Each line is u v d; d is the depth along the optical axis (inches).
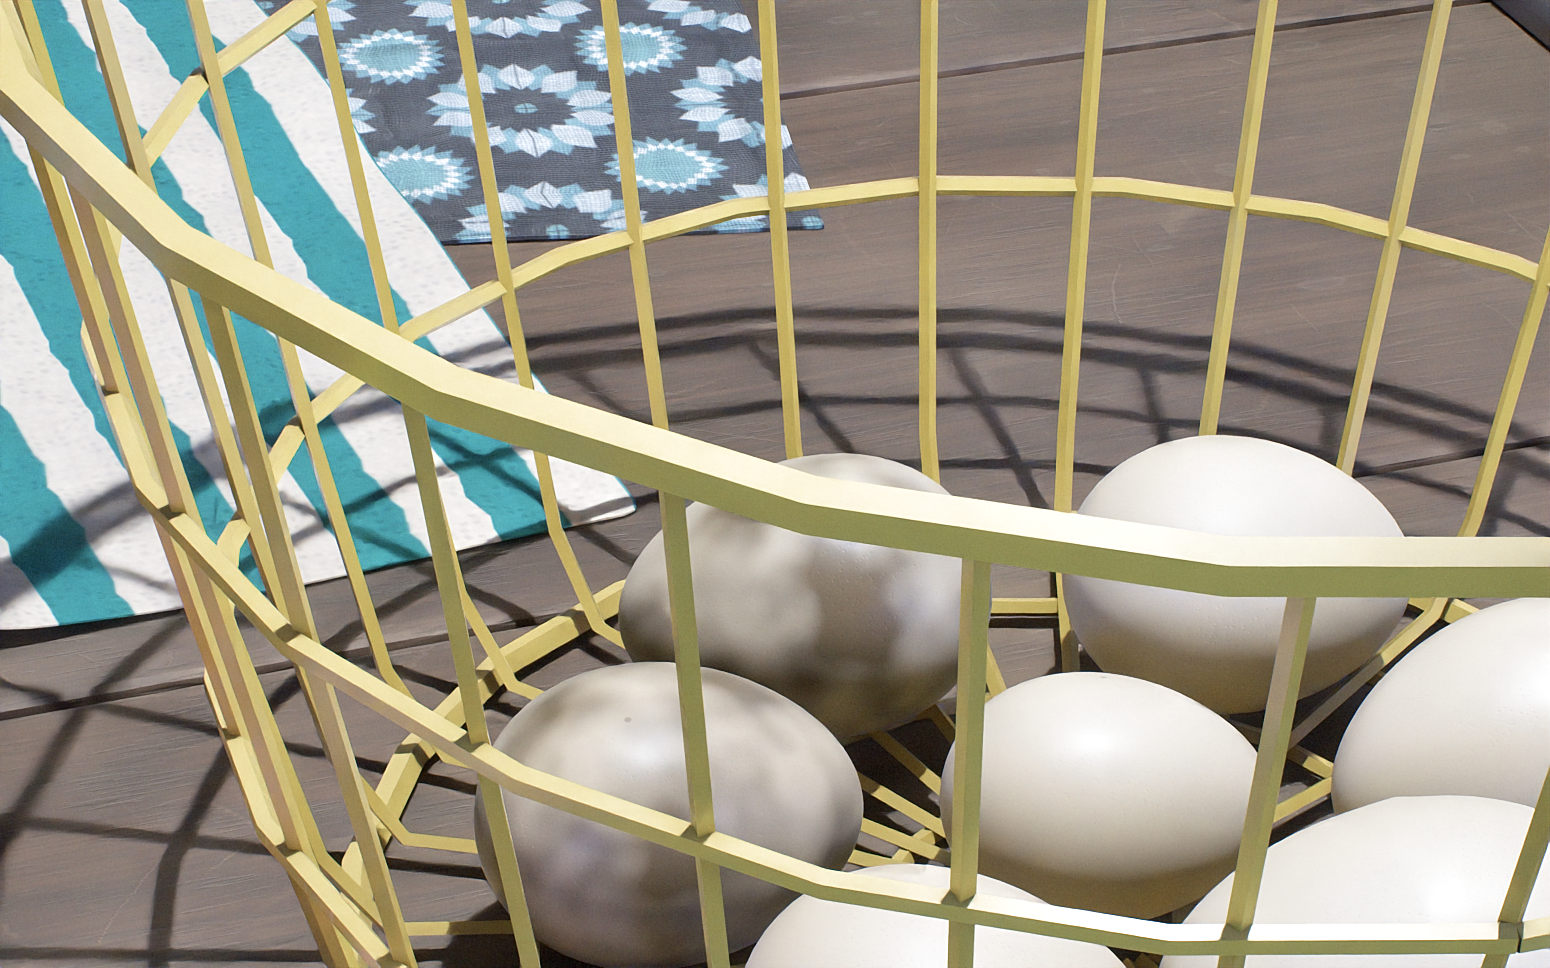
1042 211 30.70
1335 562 14.77
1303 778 24.82
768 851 16.70
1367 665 25.43
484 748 17.22
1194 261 30.15
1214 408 26.49
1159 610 23.87
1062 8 33.62
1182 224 30.62
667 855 21.58
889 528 14.94
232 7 32.73
